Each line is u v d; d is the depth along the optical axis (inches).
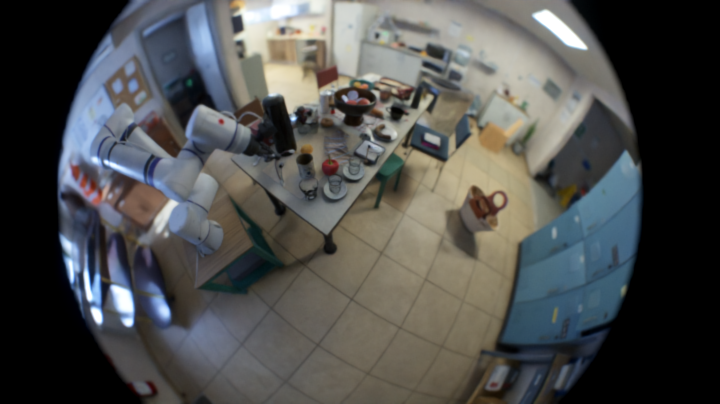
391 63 104.62
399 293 48.34
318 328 41.41
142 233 45.83
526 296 35.10
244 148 18.35
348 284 49.39
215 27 40.25
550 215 68.13
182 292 38.82
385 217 62.51
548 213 68.90
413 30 89.79
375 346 39.07
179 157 13.39
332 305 45.59
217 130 14.34
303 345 37.97
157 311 26.51
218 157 74.15
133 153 9.51
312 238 56.63
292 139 34.09
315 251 54.34
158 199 50.82
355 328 42.11
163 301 29.67
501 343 32.30
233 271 39.15
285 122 29.88
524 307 32.85
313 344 38.48
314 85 119.17
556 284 23.72
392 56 99.78
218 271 27.02
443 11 64.92
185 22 46.03
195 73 88.52
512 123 83.44
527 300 33.45
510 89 76.82
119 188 27.46
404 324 42.89
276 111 27.00
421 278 51.00
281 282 47.90
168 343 24.54
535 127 78.62
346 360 36.30
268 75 135.93
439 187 71.78
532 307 29.10
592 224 15.65
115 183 24.85
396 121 46.60
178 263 44.26
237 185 65.77
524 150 97.43
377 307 45.87
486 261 53.81
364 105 35.75
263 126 19.75
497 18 44.34
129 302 13.97
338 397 28.54
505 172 83.33
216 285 30.38
